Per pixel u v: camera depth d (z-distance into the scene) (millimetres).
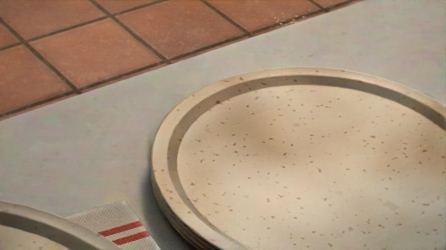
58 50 1796
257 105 1232
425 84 1314
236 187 1120
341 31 1395
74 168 1155
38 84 1719
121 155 1176
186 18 1894
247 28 1881
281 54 1345
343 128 1208
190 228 1058
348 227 1083
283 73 1270
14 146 1177
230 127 1197
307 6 1950
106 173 1152
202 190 1113
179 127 1183
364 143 1189
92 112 1232
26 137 1190
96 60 1780
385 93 1258
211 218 1082
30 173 1144
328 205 1107
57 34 1833
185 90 1275
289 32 1385
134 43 1825
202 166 1143
